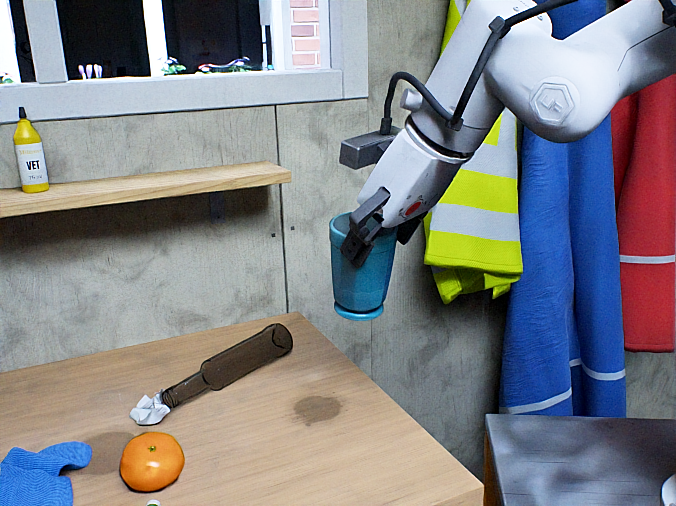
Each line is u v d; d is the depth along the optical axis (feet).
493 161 3.618
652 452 2.381
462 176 3.609
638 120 4.128
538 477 2.267
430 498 2.218
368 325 4.084
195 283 3.512
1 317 3.134
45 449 2.537
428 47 3.716
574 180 3.897
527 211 3.950
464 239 3.698
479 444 4.827
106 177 3.161
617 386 4.074
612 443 2.442
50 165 3.038
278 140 3.490
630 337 4.364
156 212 3.314
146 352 3.360
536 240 3.948
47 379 3.112
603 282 3.931
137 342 3.464
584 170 3.805
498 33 1.646
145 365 3.221
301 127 3.522
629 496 2.157
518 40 1.677
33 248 3.109
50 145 3.014
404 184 2.023
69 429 2.692
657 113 4.013
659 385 5.591
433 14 3.671
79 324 3.305
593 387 4.150
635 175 4.170
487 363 4.626
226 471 2.394
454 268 3.710
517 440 2.480
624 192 4.275
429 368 4.404
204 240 3.465
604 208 3.819
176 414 2.779
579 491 2.190
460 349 4.477
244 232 3.551
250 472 2.384
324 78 3.479
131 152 3.179
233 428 2.664
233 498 2.249
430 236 3.676
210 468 2.414
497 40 1.658
